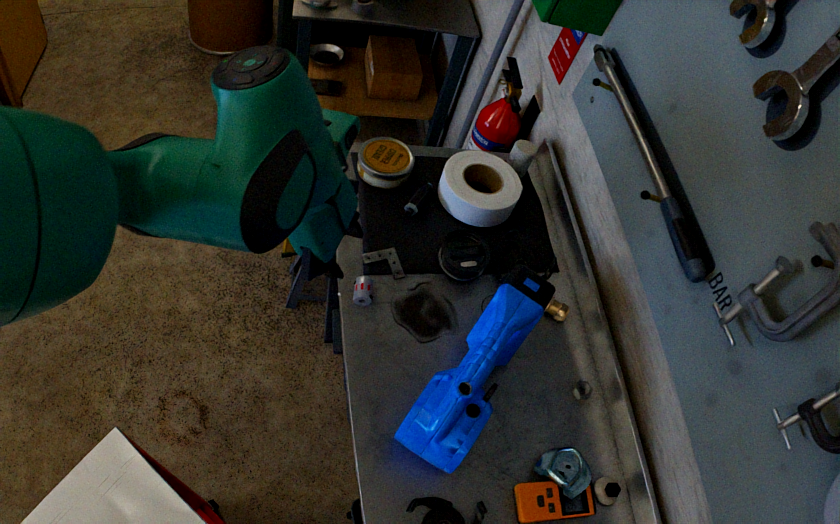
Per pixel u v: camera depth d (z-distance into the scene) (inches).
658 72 28.34
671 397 31.94
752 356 24.07
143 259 62.23
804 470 21.32
